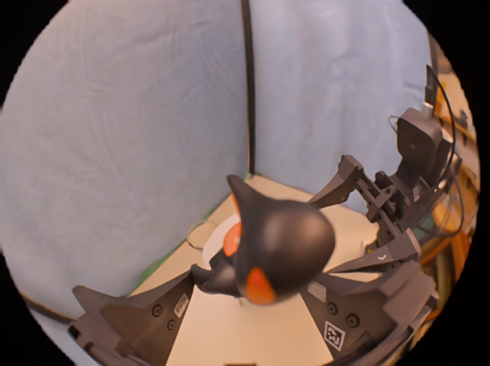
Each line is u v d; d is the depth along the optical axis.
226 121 0.403
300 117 0.387
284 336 0.167
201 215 0.457
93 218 0.166
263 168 0.620
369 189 0.114
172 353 0.124
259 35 0.287
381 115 0.222
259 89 0.420
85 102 0.104
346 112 0.291
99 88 0.112
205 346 0.156
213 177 0.447
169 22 0.130
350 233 0.354
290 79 0.332
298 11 0.163
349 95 0.257
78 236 0.132
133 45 0.115
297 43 0.244
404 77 0.099
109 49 0.087
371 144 0.288
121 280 0.219
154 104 0.207
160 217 0.303
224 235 0.073
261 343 0.161
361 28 0.101
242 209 0.051
